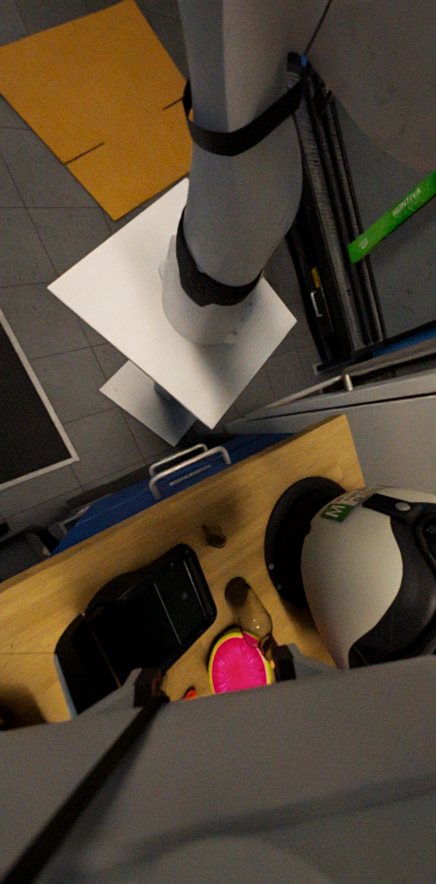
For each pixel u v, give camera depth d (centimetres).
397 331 132.7
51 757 5.7
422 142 12.3
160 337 35.9
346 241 112.1
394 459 38.6
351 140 116.6
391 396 35.0
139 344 34.6
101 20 91.8
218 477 28.9
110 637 21.4
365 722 5.7
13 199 82.5
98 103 92.1
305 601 29.1
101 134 92.8
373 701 6.3
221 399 40.4
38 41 83.9
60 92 86.9
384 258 124.2
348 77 11.1
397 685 6.7
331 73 11.4
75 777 5.1
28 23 83.0
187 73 106.9
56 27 85.9
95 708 8.3
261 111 13.0
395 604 15.0
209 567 27.9
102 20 91.9
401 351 33.2
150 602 22.3
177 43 104.8
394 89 10.7
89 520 36.0
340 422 36.6
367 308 122.2
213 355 39.6
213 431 116.7
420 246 109.8
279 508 31.2
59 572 21.6
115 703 8.7
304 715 6.1
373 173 114.2
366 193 119.8
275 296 44.6
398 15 8.9
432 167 13.6
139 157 98.8
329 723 5.8
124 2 94.6
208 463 43.9
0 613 19.9
